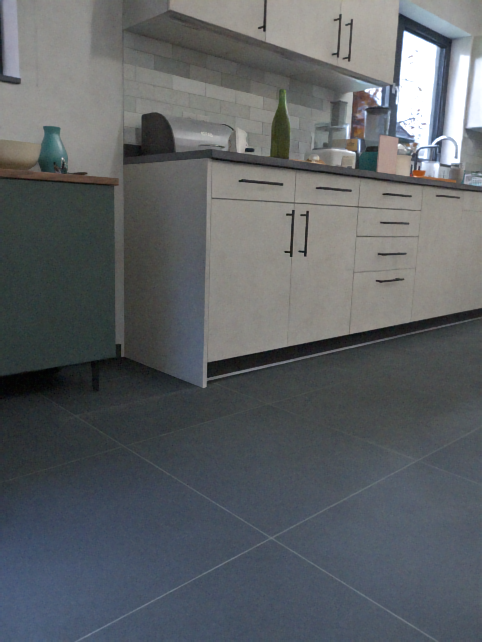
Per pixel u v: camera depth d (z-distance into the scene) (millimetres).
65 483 1393
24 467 1471
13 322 1791
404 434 1791
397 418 1934
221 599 994
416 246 3136
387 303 3024
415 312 3247
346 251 2696
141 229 2405
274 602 991
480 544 1193
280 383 2291
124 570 1064
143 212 2380
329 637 913
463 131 4492
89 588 1010
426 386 2321
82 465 1494
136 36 2401
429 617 967
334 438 1739
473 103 4424
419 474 1512
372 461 1583
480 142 4722
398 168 3447
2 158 1810
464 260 3571
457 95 4483
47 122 2205
